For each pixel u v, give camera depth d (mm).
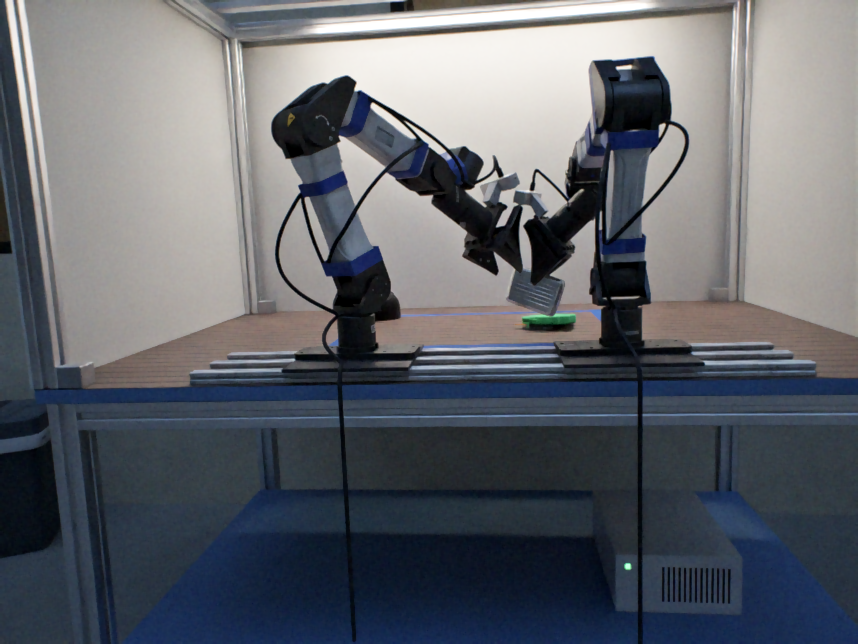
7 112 1004
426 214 1871
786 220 1509
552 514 1735
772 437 2191
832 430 2164
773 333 1295
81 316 1185
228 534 1697
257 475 2442
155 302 1435
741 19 1681
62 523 1104
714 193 1785
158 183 1461
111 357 1271
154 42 1464
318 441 2393
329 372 1022
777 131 1549
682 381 957
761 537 1576
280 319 1788
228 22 1769
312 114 953
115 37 1317
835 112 1286
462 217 1210
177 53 1567
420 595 1381
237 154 1864
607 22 1751
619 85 928
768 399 958
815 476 2192
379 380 1015
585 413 995
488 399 1000
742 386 949
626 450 2257
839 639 1200
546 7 1730
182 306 1554
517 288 1325
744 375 958
